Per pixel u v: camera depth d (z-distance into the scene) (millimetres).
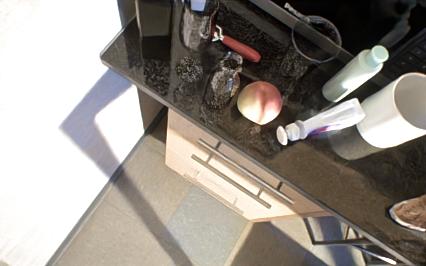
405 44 608
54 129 684
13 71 469
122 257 1400
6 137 548
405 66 644
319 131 662
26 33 448
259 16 752
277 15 730
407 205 661
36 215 878
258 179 714
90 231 1410
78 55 600
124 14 665
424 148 718
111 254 1397
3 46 425
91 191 1243
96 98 783
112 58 670
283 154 666
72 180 974
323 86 720
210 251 1459
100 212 1437
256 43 730
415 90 660
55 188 887
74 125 761
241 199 1156
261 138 669
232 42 698
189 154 1034
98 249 1395
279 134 646
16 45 445
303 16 693
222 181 1089
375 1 579
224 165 914
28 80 512
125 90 931
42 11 451
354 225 652
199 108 667
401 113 720
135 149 1491
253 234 1507
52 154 746
